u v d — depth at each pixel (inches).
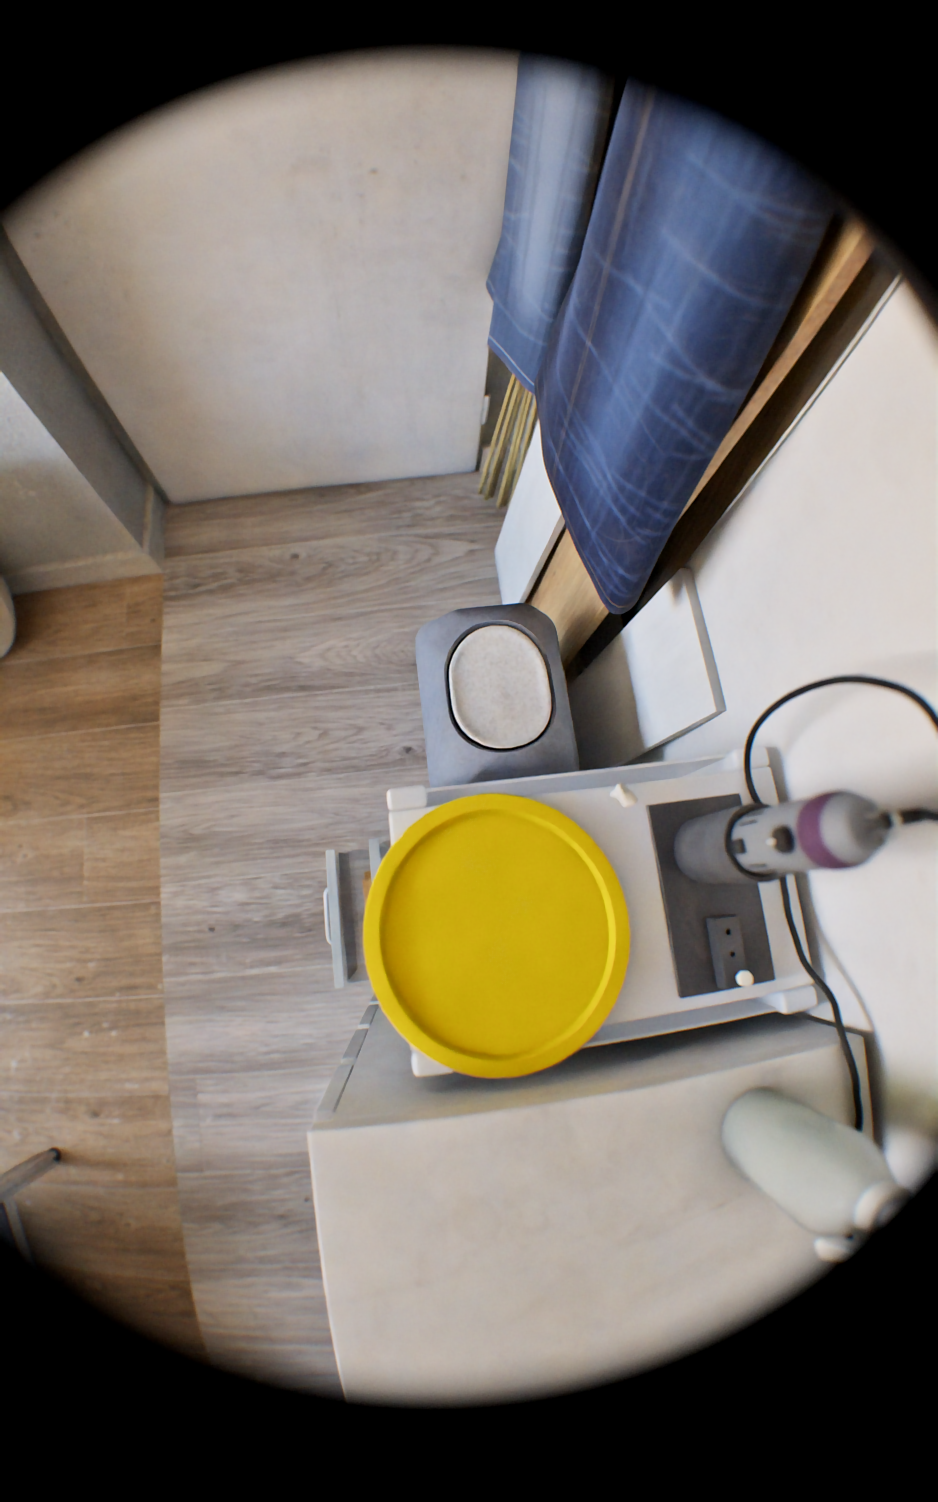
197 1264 39.58
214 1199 41.03
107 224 29.44
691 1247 16.20
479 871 21.44
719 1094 17.47
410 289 37.31
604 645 42.91
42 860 47.51
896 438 15.03
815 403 18.19
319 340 40.42
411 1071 22.44
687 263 15.22
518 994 20.33
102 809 48.71
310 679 51.92
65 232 29.12
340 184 29.90
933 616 14.76
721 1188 16.69
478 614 33.16
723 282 14.76
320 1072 43.73
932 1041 15.29
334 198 30.67
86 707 51.03
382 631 53.17
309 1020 44.73
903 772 16.49
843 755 19.22
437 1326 15.58
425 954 20.66
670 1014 22.63
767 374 17.70
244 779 49.57
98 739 50.29
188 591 54.06
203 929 46.38
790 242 13.09
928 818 11.58
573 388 23.95
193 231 31.17
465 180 30.43
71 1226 39.81
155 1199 40.81
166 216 29.89
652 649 32.25
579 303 21.11
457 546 55.49
